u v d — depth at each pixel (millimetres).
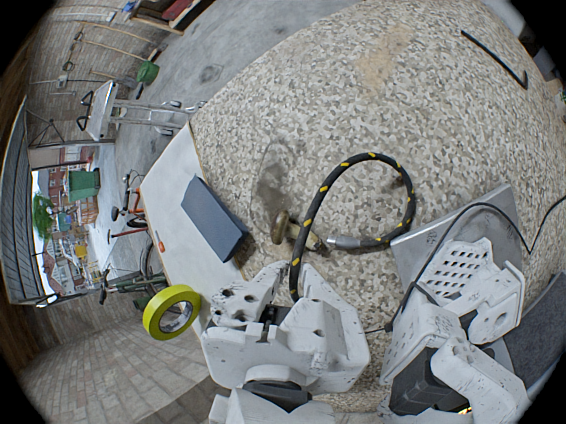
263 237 258
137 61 1939
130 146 2372
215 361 64
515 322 53
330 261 219
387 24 134
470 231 127
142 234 2396
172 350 803
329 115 195
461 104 122
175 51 1676
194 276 346
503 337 84
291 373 58
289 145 223
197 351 542
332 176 152
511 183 103
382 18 134
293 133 218
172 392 306
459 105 124
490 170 118
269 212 248
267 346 57
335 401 243
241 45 1240
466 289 115
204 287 337
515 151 92
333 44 174
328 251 219
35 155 2123
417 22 113
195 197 285
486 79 91
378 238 185
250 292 84
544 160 60
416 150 159
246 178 257
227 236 260
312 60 190
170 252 378
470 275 119
